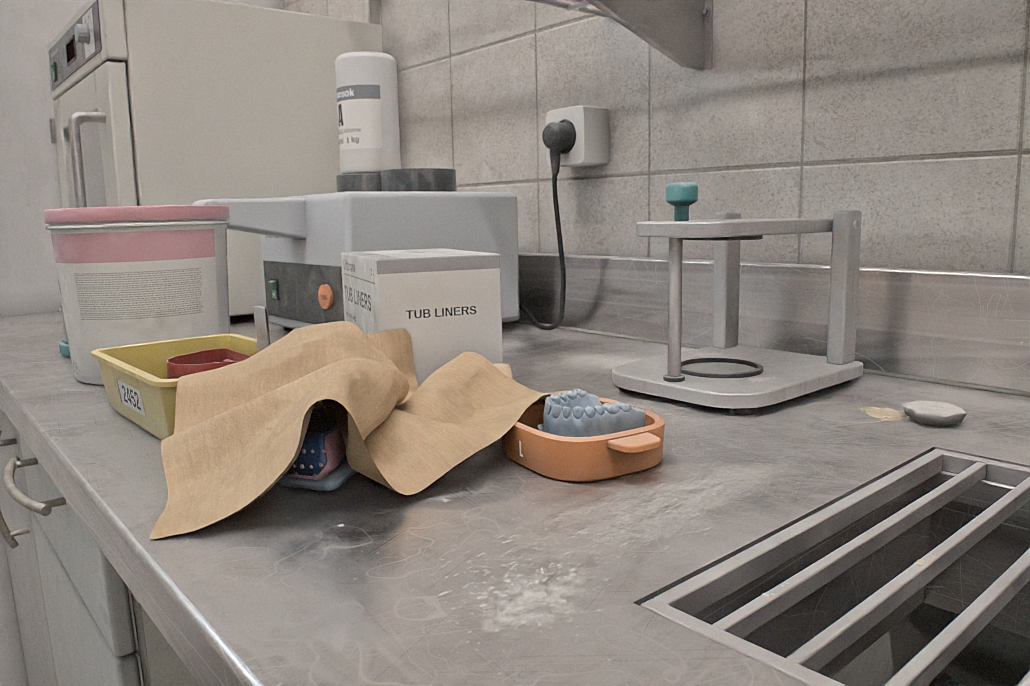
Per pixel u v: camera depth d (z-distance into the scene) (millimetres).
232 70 1106
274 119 1155
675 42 804
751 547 358
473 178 1180
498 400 548
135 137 1033
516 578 332
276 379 514
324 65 1196
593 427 470
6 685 1405
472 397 543
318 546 367
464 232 981
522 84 1070
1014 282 623
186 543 372
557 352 872
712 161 850
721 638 281
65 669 907
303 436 384
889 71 692
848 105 725
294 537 378
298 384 465
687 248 892
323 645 281
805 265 767
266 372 515
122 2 1000
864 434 530
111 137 1020
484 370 569
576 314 1024
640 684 254
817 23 737
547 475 455
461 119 1185
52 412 637
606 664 266
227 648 280
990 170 639
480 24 1122
